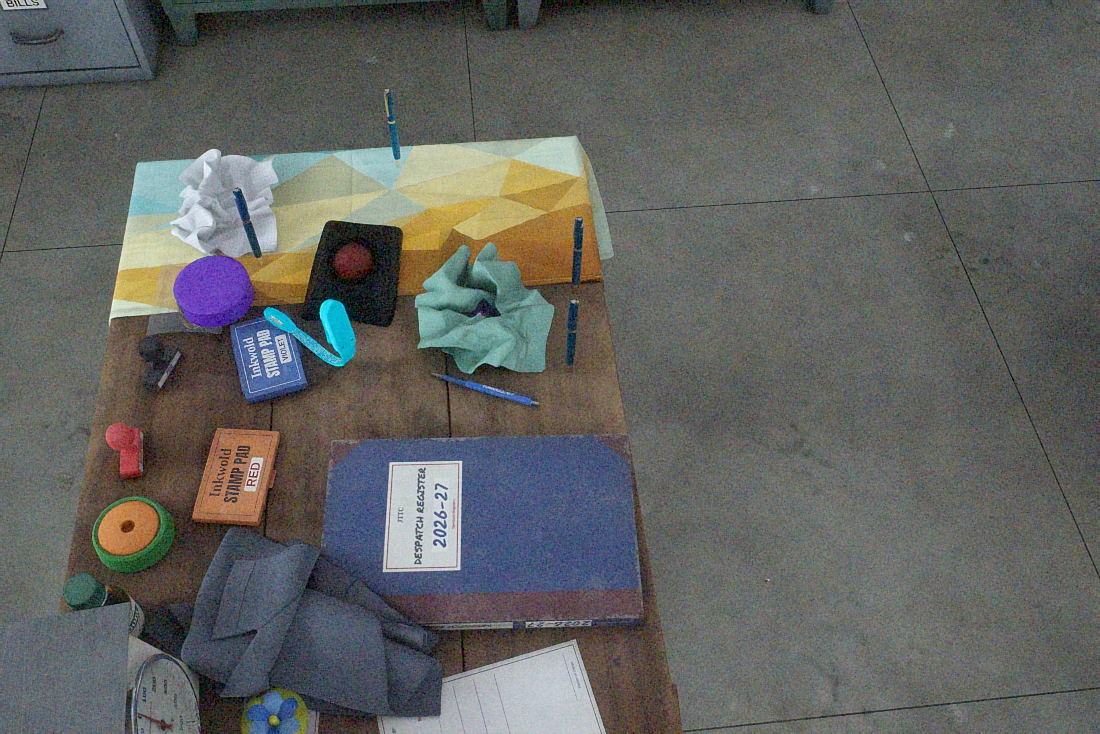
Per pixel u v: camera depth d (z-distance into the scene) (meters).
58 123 2.513
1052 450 2.028
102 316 2.176
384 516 1.067
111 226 2.323
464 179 1.380
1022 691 1.751
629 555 1.047
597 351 1.221
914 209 2.398
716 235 2.340
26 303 2.192
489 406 1.173
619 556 1.046
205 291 1.184
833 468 1.996
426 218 1.338
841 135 2.539
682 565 1.873
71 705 0.789
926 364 2.143
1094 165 2.494
